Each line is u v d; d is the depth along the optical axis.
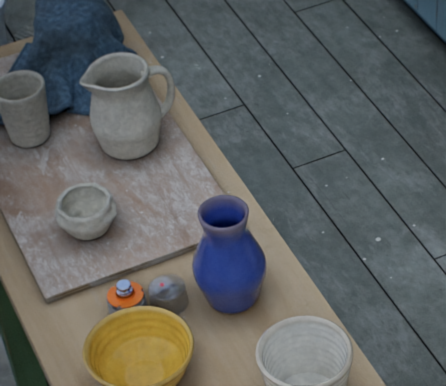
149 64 2.178
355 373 1.705
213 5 3.693
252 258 1.723
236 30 3.607
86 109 2.070
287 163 3.218
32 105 1.959
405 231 3.040
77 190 1.880
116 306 1.753
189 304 1.799
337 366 1.662
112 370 1.693
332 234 3.040
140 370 1.705
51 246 1.868
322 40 3.564
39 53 2.070
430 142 3.256
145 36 3.601
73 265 1.840
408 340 2.808
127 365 1.710
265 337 1.626
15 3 3.729
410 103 3.365
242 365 1.720
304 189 3.150
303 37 3.576
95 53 2.096
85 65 2.077
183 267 1.848
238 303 1.752
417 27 3.592
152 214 1.908
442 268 2.955
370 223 3.062
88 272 1.830
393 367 2.758
